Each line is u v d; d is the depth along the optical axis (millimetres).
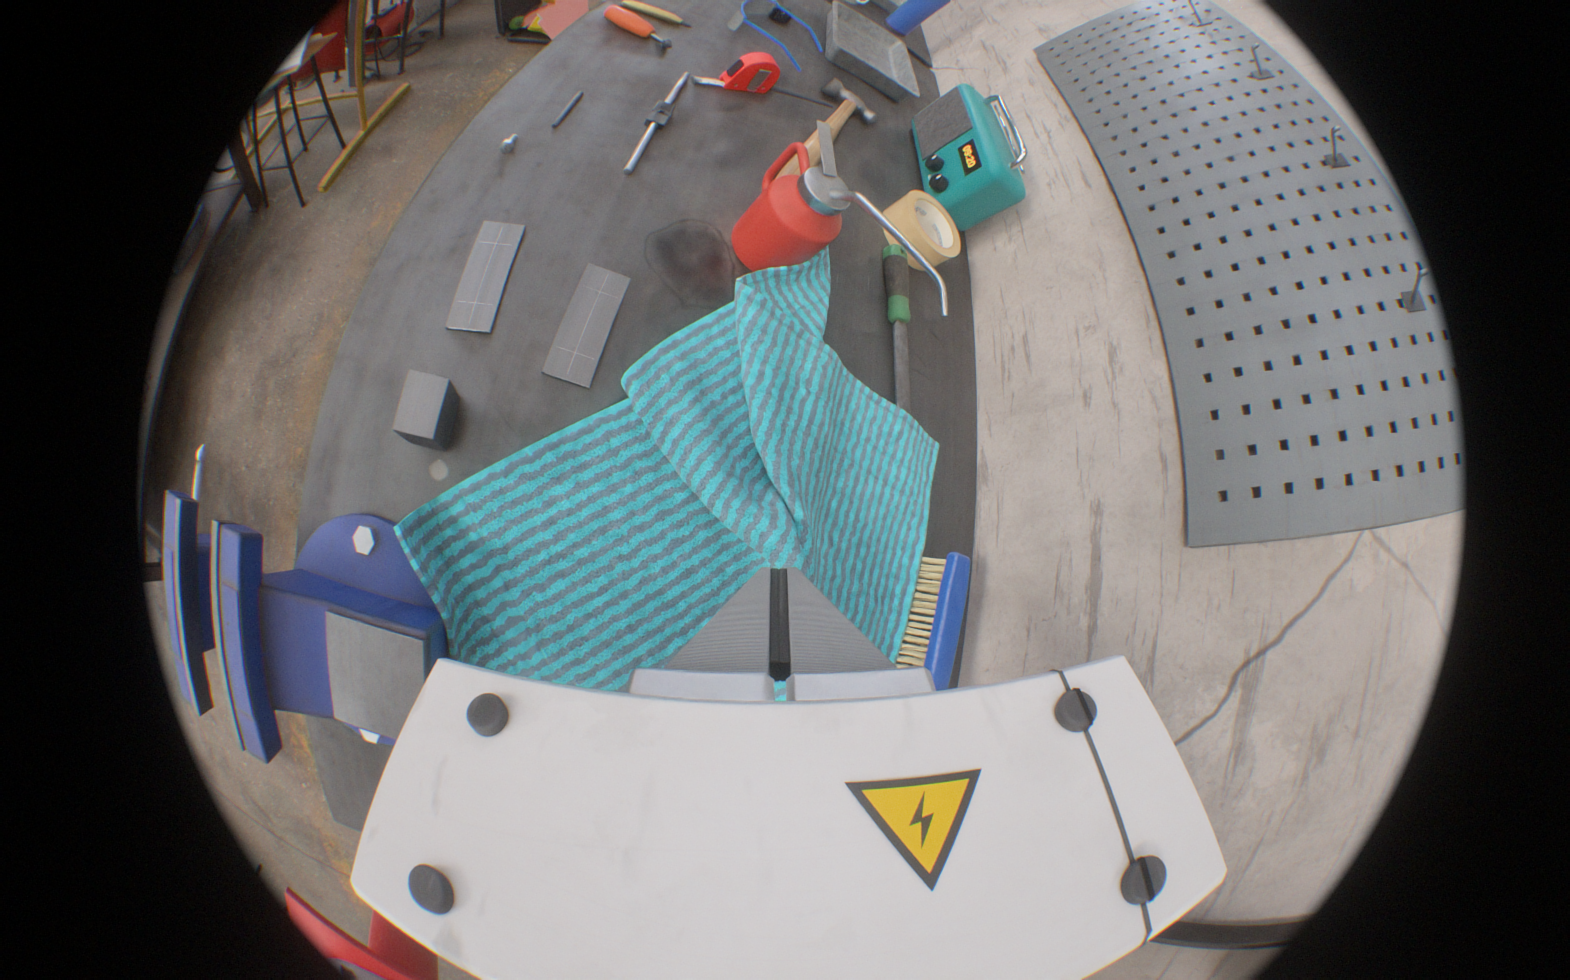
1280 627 193
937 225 528
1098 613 374
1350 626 116
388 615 155
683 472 323
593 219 308
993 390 550
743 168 398
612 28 305
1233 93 151
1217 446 272
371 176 597
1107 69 328
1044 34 440
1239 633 232
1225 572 260
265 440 463
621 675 290
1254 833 124
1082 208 433
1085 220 431
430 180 215
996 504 518
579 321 297
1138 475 363
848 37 560
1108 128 357
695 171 366
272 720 65
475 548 245
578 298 297
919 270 534
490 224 252
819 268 408
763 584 101
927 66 776
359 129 494
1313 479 174
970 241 616
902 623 432
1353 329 114
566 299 296
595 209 309
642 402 312
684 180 358
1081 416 432
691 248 359
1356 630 107
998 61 560
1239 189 209
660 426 318
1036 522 465
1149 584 331
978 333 584
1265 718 176
